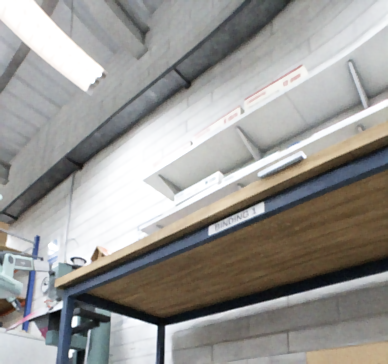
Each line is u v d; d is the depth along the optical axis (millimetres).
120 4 3023
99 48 3495
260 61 2200
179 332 2194
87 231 3164
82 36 3395
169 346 2226
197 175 2217
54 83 3861
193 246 1224
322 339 1607
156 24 3124
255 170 1684
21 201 3988
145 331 2403
